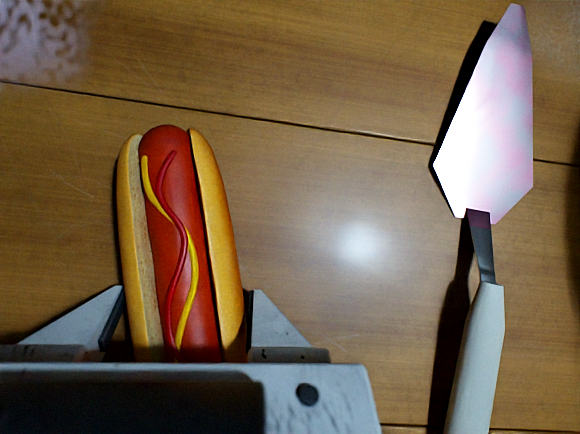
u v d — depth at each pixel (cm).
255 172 19.5
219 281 15.7
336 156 20.2
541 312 21.0
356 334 19.4
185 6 19.8
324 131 20.3
